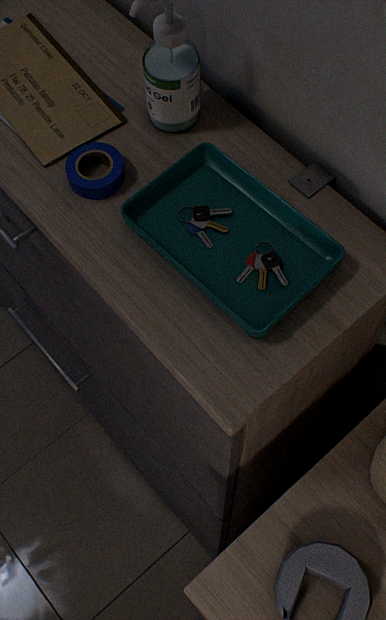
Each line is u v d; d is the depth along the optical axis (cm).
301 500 73.7
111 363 97.3
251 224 71.7
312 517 72.8
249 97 78.4
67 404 166.5
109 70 83.1
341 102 66.5
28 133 78.2
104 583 147.5
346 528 72.2
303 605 68.9
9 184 75.5
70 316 100.8
